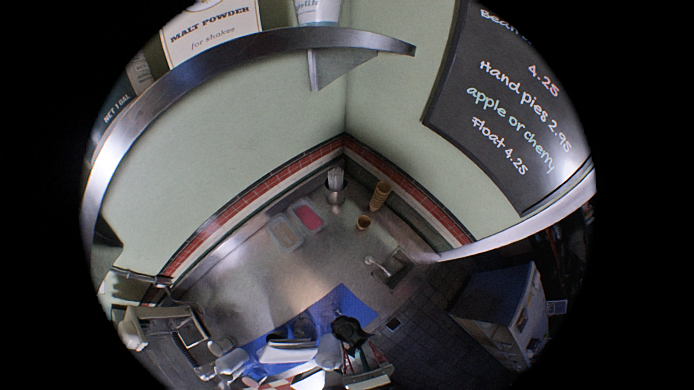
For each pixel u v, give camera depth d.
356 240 0.646
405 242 0.639
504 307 0.425
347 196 0.748
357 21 0.151
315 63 0.252
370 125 0.471
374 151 0.550
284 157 0.495
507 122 0.123
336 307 0.510
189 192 0.291
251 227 0.602
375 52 0.150
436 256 0.600
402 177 0.526
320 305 0.513
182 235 0.339
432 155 0.364
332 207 0.719
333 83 0.362
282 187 0.608
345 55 0.189
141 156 0.109
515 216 0.207
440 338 0.919
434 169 0.389
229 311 0.457
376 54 0.153
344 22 0.160
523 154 0.124
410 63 0.202
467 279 1.207
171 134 0.156
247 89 0.225
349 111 0.490
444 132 0.274
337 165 0.734
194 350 0.251
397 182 0.569
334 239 0.648
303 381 0.368
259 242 0.632
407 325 1.069
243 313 0.465
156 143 0.132
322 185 0.777
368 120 0.460
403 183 0.544
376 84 0.322
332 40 0.082
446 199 0.416
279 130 0.393
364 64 0.284
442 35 0.083
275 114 0.339
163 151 0.161
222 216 0.457
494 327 0.510
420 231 0.641
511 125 0.118
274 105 0.313
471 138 0.225
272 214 0.654
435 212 0.492
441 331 0.967
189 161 0.241
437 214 0.489
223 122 0.249
